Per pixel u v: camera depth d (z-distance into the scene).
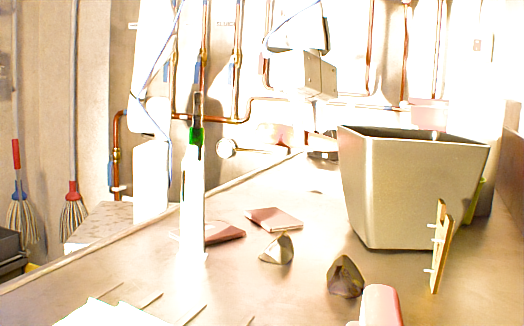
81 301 0.450
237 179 1.029
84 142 1.942
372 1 1.298
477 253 0.652
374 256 0.630
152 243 0.635
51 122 1.997
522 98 0.935
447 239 0.475
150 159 1.127
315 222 0.773
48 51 1.939
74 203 1.922
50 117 1.994
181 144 1.761
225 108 1.670
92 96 1.886
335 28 1.484
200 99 0.552
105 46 1.821
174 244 0.637
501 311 0.473
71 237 1.044
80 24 1.851
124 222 1.181
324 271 0.573
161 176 1.150
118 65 1.808
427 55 1.395
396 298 0.324
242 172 1.688
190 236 0.575
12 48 1.761
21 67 1.883
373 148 0.589
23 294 0.456
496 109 0.813
